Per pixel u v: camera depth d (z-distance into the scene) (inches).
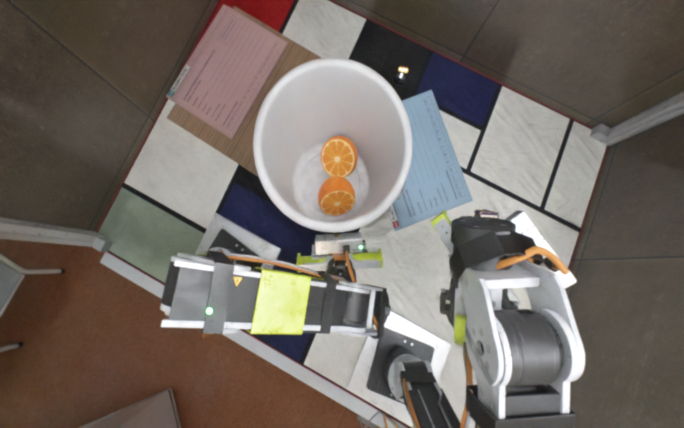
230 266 12.23
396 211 30.01
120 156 29.25
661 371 18.79
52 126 22.31
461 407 27.81
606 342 22.93
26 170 21.83
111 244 29.77
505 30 26.80
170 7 27.89
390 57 32.47
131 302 59.22
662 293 20.54
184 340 58.25
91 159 26.42
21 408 56.68
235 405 56.68
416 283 29.30
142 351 58.00
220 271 12.01
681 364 17.97
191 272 11.43
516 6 24.58
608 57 24.57
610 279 24.75
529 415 9.06
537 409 9.05
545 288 9.82
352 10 33.23
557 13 23.56
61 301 59.27
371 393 27.52
